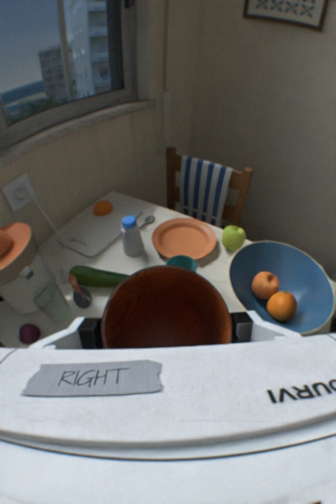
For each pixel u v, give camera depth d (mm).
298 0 354
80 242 629
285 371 62
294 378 59
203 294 140
